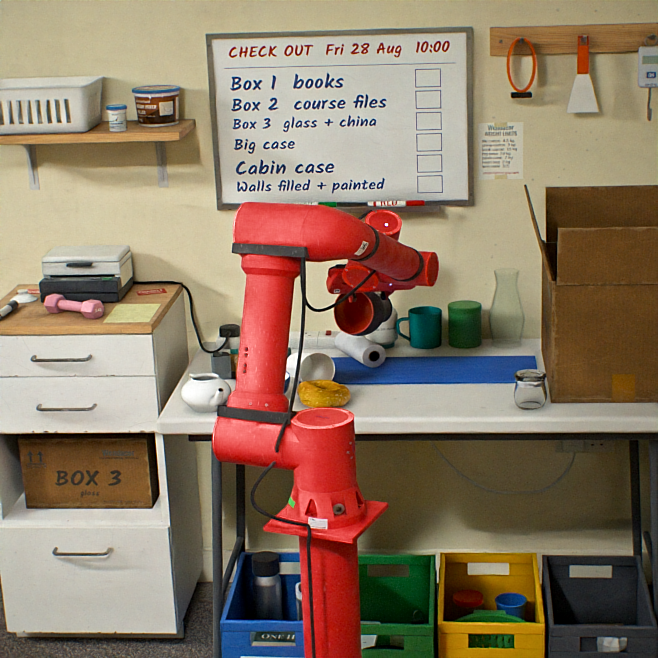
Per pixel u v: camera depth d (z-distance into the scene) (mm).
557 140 3516
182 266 3697
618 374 3135
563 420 3086
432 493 3841
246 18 3484
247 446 2747
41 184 3659
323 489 2716
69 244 3703
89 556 3537
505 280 3639
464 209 3589
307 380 3367
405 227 3616
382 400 3229
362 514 2759
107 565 3540
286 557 3658
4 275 3745
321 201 3599
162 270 3705
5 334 3369
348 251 2741
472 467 3808
